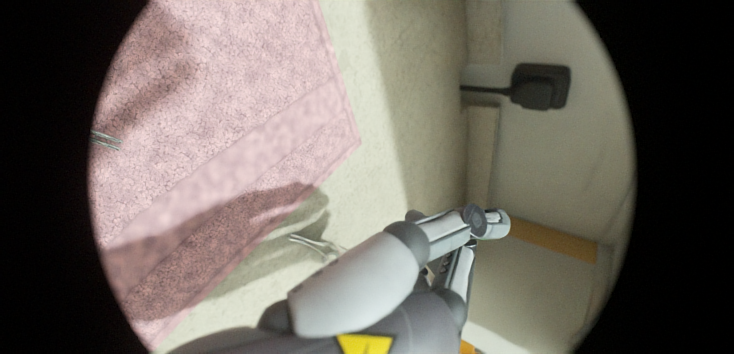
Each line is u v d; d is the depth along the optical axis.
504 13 0.440
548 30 0.409
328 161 0.248
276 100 0.187
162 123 0.131
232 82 0.157
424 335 0.069
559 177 0.587
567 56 0.415
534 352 0.482
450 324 0.076
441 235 0.101
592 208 0.572
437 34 0.373
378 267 0.077
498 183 0.728
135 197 0.127
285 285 0.250
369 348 0.061
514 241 0.705
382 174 0.346
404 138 0.370
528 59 0.468
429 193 0.513
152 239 0.139
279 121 0.194
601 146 0.471
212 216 0.169
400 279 0.078
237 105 0.164
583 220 0.611
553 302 0.548
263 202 0.200
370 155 0.311
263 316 0.068
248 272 0.210
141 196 0.130
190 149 0.147
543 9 0.390
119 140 0.110
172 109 0.133
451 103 0.487
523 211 0.733
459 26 0.434
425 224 0.104
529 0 0.396
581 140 0.496
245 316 0.217
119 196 0.120
